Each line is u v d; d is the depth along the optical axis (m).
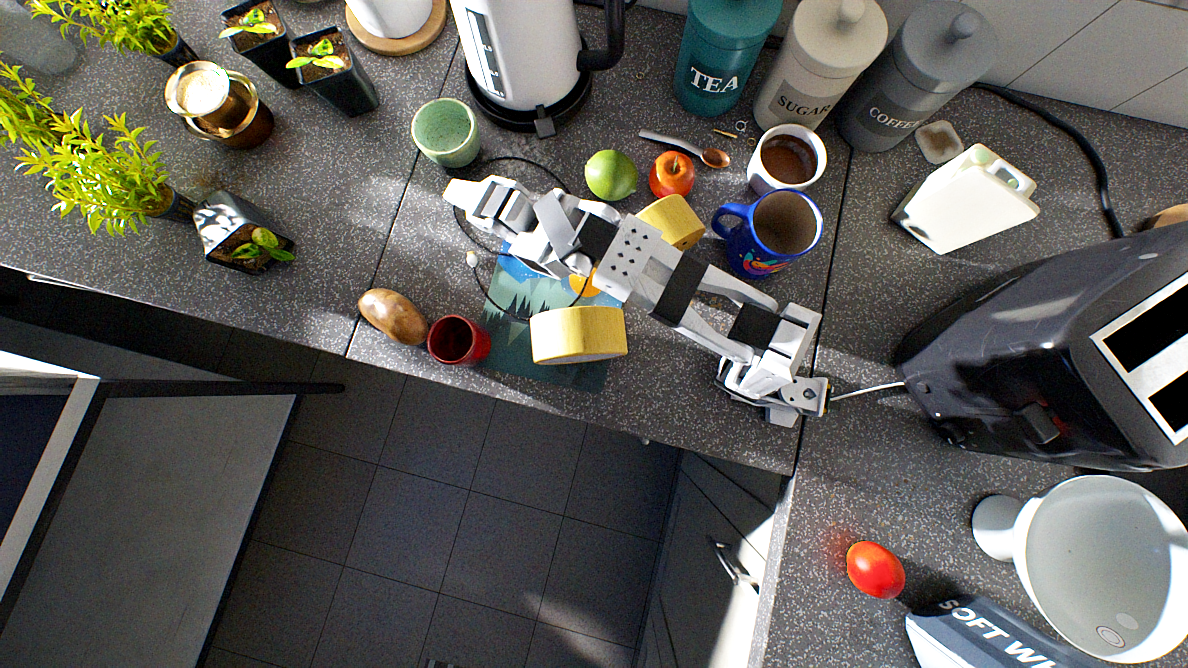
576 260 0.282
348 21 0.592
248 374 1.425
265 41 0.509
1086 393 0.337
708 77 0.510
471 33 0.455
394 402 1.411
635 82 0.591
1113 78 0.539
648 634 1.109
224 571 1.115
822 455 0.509
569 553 1.336
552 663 1.285
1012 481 0.505
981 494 0.502
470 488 1.367
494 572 1.326
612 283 0.277
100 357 1.207
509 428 1.398
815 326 0.278
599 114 0.583
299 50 0.515
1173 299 0.399
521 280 0.542
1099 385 0.335
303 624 1.300
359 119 0.580
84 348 1.211
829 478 0.505
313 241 0.552
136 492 1.147
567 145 0.575
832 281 0.545
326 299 0.539
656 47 0.600
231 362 1.431
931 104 0.475
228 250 0.498
